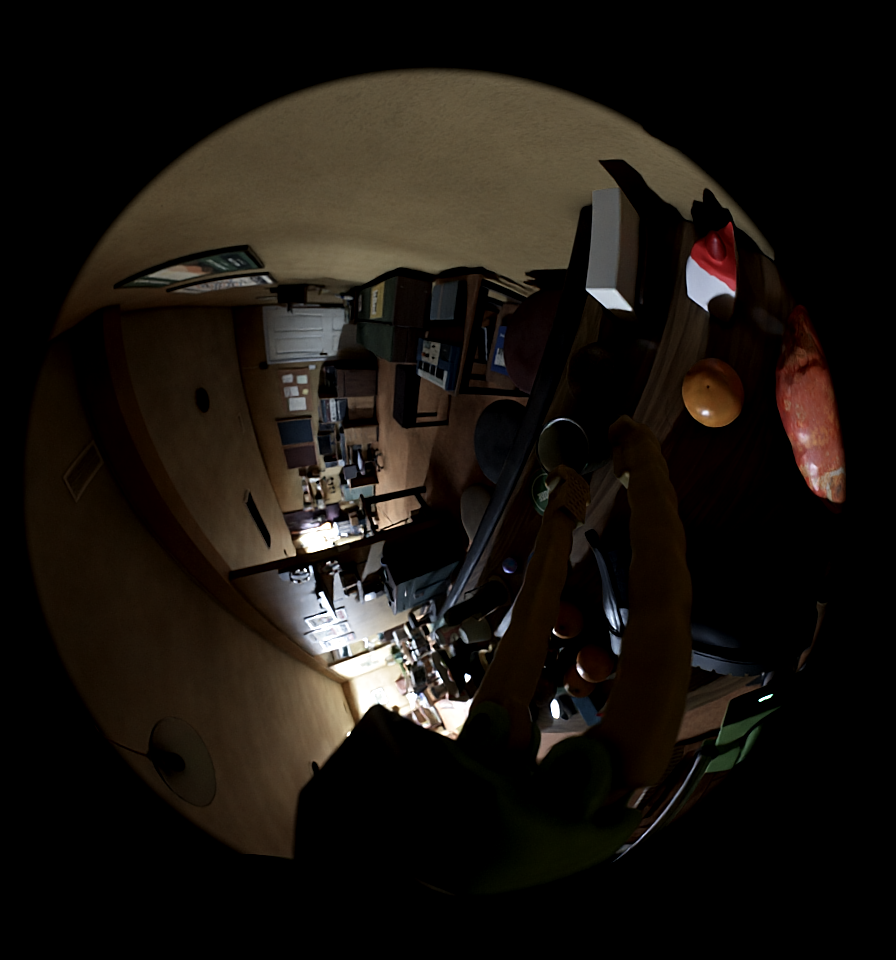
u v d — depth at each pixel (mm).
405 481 3793
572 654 376
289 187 175
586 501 127
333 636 3153
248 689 1400
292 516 5654
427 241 486
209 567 1323
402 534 2338
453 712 4214
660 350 187
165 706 446
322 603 2047
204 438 1891
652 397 213
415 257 656
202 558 1249
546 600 81
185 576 1188
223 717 865
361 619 3221
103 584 403
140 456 705
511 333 668
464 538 2444
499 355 1166
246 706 1219
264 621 2054
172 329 1098
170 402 1238
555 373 323
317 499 5589
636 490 68
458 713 3906
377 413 4608
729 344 109
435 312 882
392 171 175
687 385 146
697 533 184
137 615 582
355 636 3555
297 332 3362
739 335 93
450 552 2493
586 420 256
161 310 864
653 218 107
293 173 139
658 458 70
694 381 135
